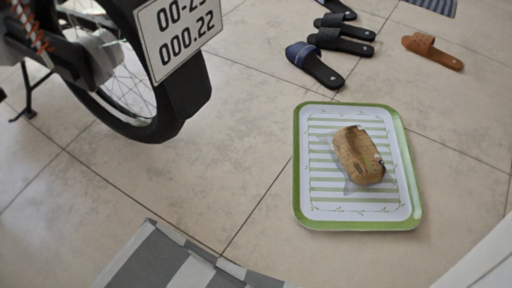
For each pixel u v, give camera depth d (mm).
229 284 713
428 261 767
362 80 1180
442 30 1409
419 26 1421
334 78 1154
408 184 899
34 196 882
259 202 881
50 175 930
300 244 807
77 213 853
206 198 888
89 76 762
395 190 893
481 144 995
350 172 883
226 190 904
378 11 1492
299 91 1143
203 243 809
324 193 892
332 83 1138
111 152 985
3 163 956
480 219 831
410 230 822
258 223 843
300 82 1172
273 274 761
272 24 1408
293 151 959
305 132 1024
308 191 896
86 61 740
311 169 940
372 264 770
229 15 1459
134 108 1101
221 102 1112
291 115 1074
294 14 1460
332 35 1248
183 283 707
